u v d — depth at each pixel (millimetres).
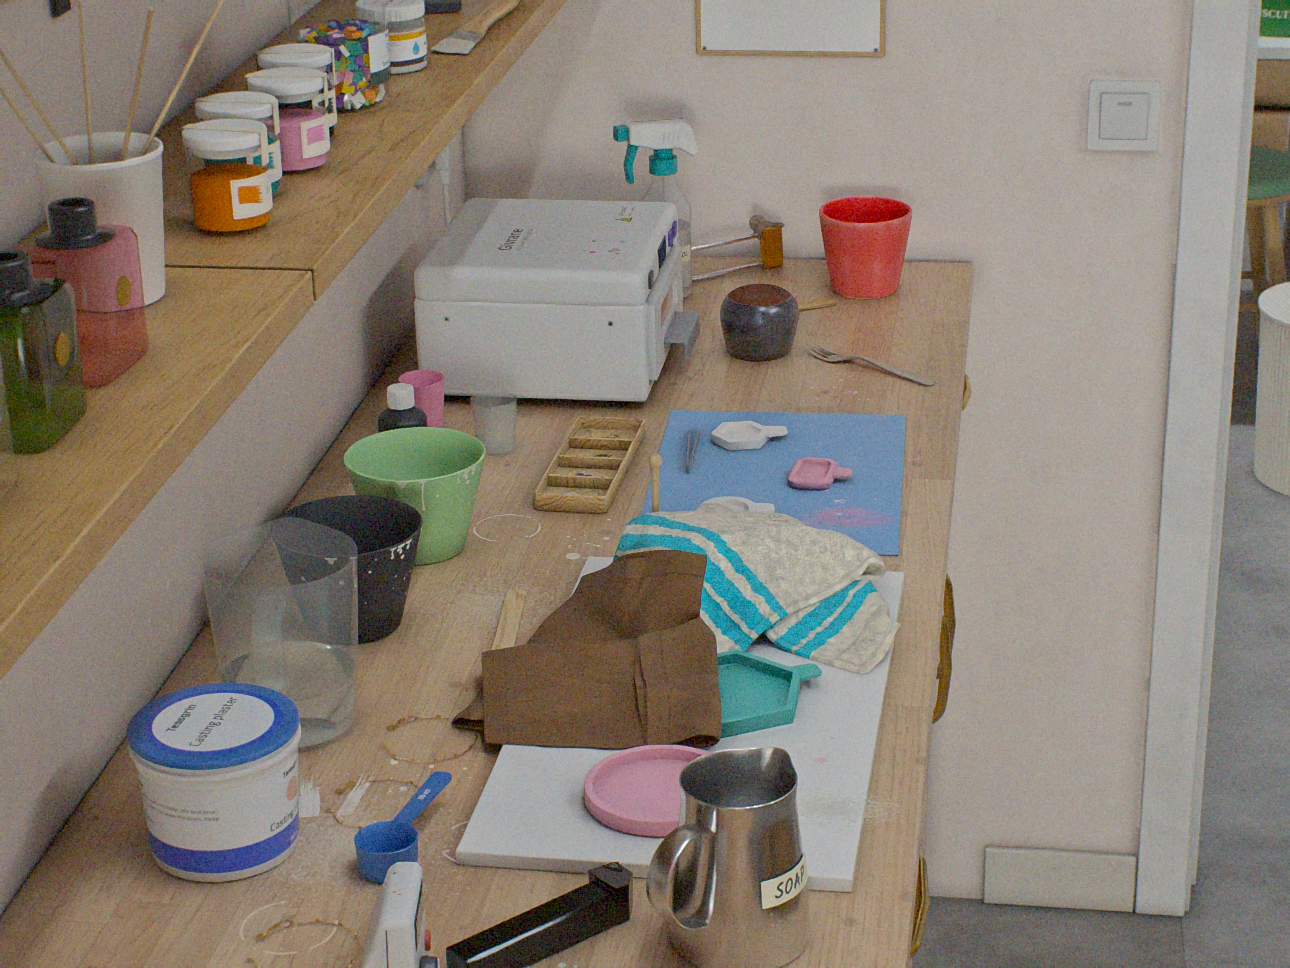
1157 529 3101
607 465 2408
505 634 2090
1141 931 3267
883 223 2820
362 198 1776
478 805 1812
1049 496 3106
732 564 2050
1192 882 3367
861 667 1989
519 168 3041
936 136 2948
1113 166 2930
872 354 2700
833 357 2688
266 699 1780
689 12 2934
